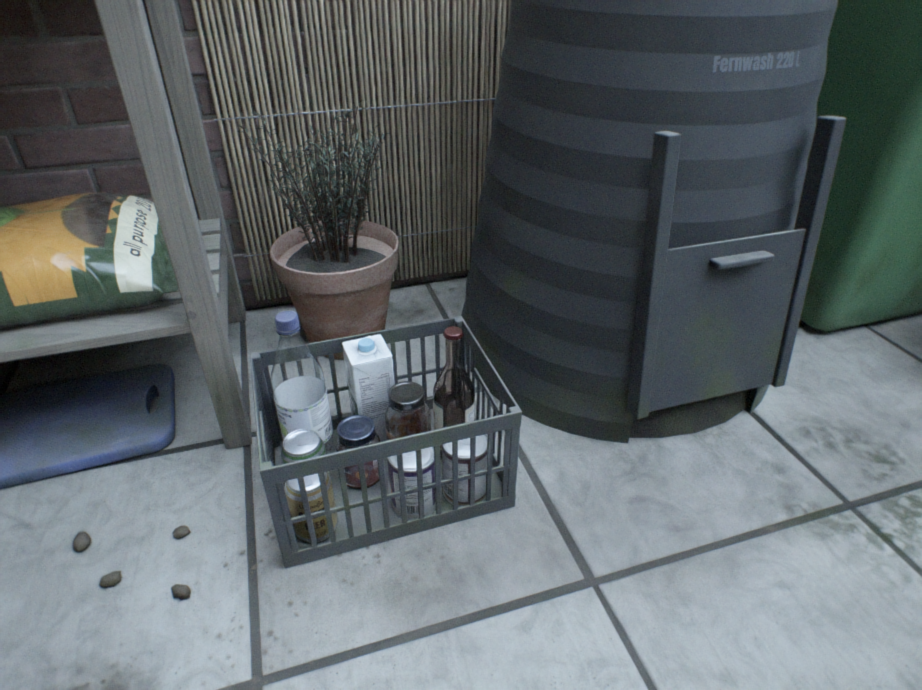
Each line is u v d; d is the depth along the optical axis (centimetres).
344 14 120.9
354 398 101.4
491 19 128.2
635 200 91.5
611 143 89.2
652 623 82.1
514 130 100.0
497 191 108.2
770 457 107.7
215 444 110.4
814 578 87.8
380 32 122.9
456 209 151.0
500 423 87.1
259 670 77.1
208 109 122.5
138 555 90.8
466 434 86.0
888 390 123.3
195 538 93.3
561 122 92.4
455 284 158.8
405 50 126.1
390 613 83.3
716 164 88.2
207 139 125.4
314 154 131.5
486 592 86.0
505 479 94.0
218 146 126.7
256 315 146.2
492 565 89.6
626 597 85.2
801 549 91.9
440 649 79.1
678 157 83.5
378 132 135.1
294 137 128.4
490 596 85.5
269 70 120.7
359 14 120.2
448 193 146.0
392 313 147.3
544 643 79.8
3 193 119.5
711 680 75.9
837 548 92.1
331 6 119.5
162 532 94.2
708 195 90.5
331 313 122.0
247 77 121.8
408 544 92.6
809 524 95.7
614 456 107.8
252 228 137.9
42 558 90.3
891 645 79.7
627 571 88.9
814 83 90.3
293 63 121.1
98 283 93.0
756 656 78.5
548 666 77.3
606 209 93.2
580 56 87.3
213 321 94.9
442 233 153.3
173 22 108.7
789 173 95.3
